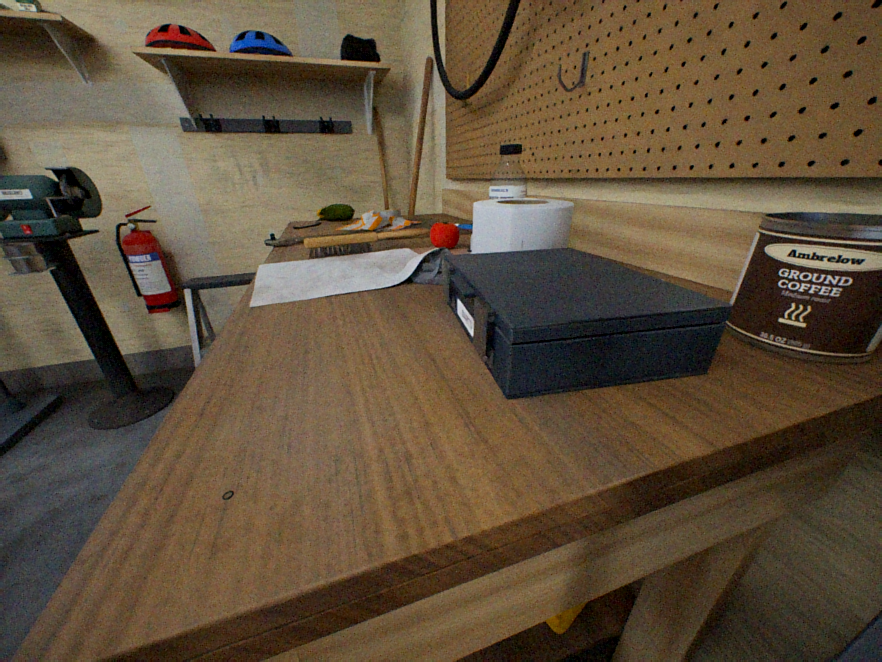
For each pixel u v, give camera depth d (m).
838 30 0.316
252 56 1.354
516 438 0.206
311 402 0.244
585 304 0.247
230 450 0.203
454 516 0.160
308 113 1.710
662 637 0.562
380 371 0.281
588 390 0.250
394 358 0.301
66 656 0.116
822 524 0.399
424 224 1.110
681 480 0.195
